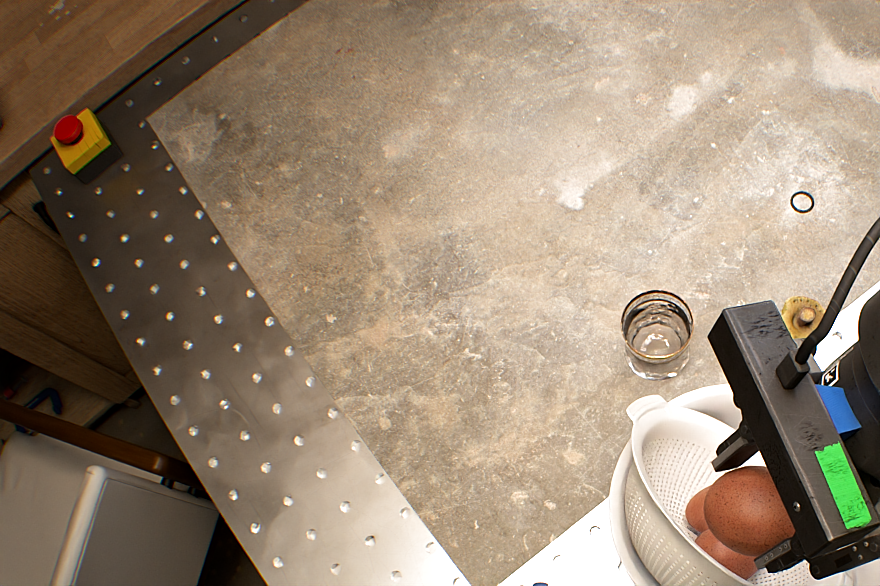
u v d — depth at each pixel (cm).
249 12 107.0
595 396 96.2
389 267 98.9
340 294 98.2
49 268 132.0
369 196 100.8
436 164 101.8
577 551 92.9
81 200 100.8
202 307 97.9
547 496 93.9
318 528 92.8
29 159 107.7
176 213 100.4
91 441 119.8
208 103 103.6
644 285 99.0
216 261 99.1
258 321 97.6
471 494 93.7
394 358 96.7
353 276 98.7
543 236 100.0
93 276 98.6
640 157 102.4
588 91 104.2
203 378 96.0
